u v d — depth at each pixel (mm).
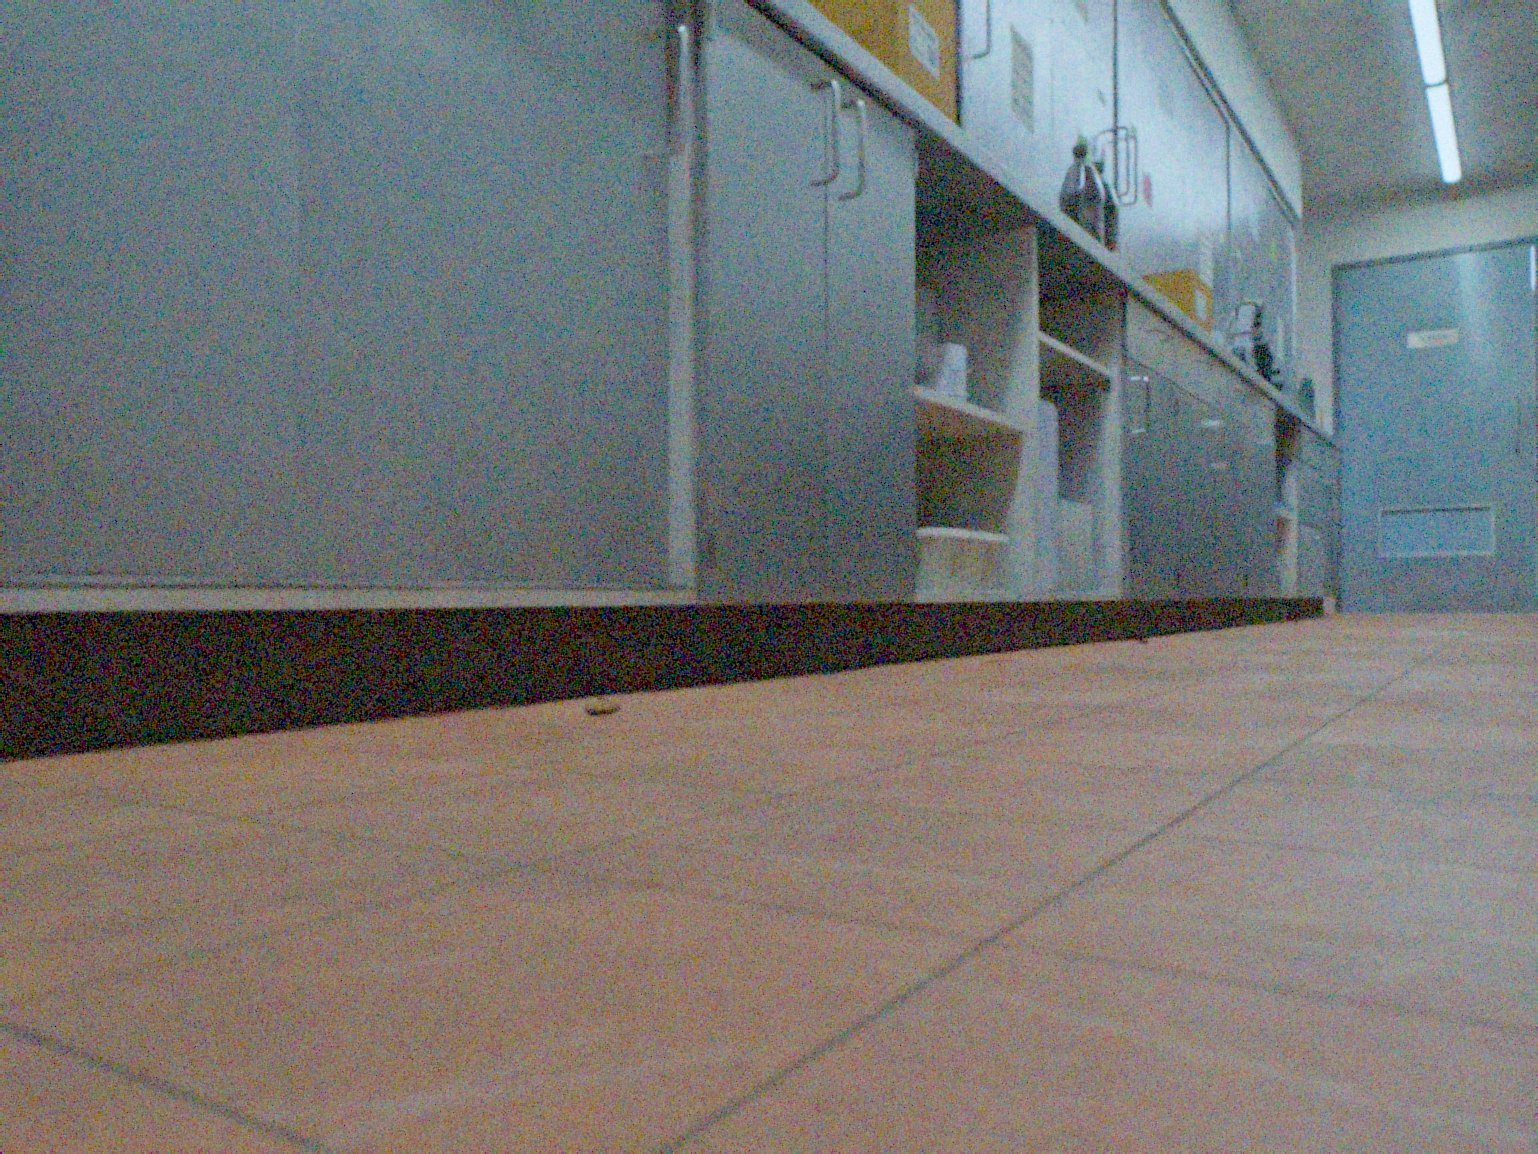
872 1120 243
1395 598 7004
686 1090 258
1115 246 2922
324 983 331
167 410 860
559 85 1246
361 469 1028
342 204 1015
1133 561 2899
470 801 629
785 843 518
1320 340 7241
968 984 328
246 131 916
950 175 2096
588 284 1281
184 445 871
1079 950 359
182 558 869
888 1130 238
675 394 1399
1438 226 6906
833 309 1650
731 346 1436
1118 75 3534
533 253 1210
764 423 1497
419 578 1081
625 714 1099
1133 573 2898
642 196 1362
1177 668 1775
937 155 2001
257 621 983
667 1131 238
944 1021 300
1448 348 6873
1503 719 1026
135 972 341
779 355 1529
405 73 1074
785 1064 272
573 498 1257
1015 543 2395
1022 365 2392
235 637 966
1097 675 1623
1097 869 466
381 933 380
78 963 350
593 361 1286
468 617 1180
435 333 1100
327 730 973
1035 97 2924
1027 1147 231
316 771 741
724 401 1422
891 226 1805
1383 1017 301
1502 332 6729
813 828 551
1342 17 4864
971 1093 256
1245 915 398
